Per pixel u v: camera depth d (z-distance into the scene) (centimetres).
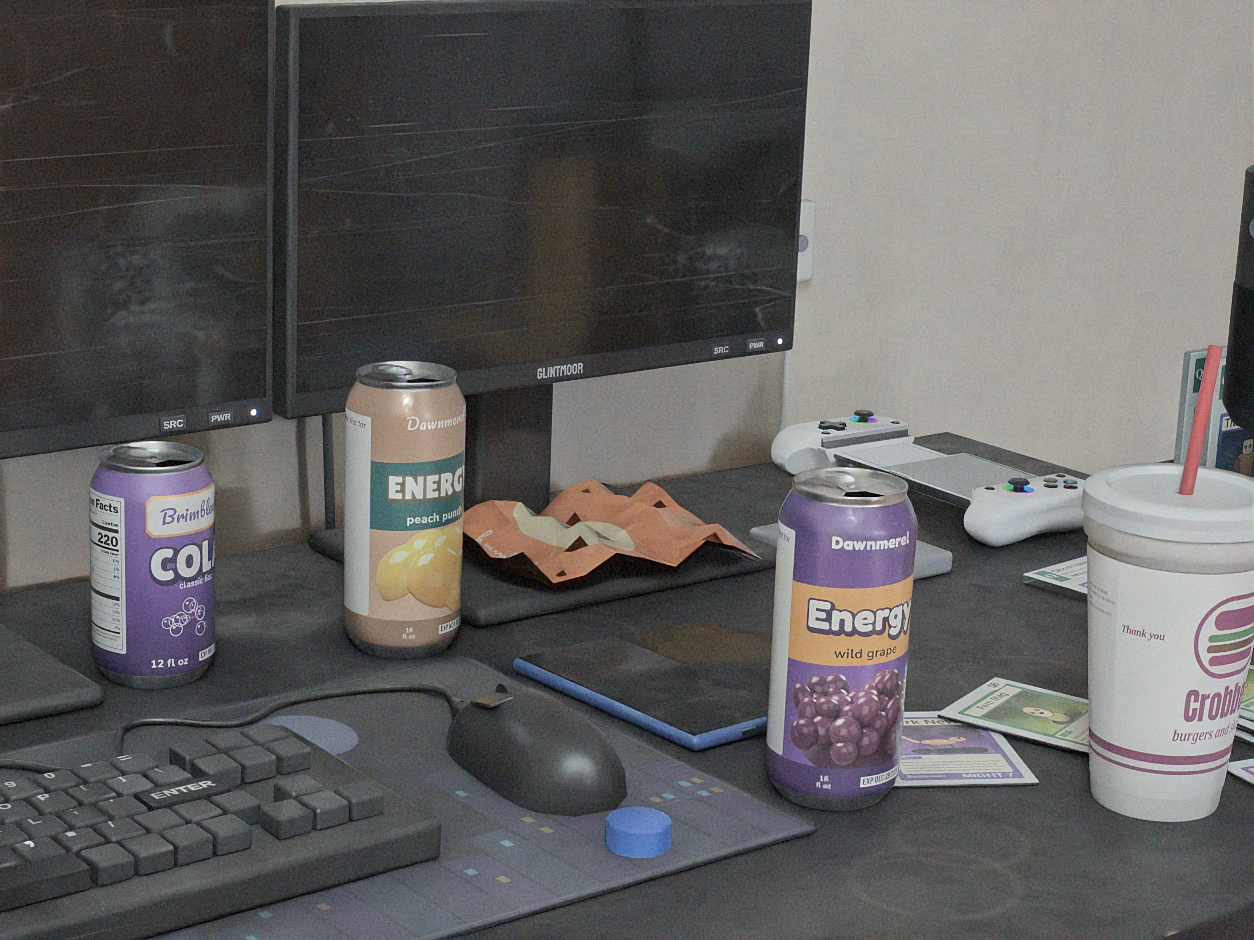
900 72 191.4
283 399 147.0
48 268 135.4
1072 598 158.4
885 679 122.2
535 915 111.3
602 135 156.5
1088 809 125.4
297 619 148.7
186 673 136.6
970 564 164.6
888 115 191.6
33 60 132.2
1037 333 207.4
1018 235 203.4
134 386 140.3
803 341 191.4
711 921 111.4
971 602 156.9
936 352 200.6
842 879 116.3
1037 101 201.3
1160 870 118.5
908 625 123.1
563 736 122.5
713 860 117.4
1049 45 200.7
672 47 158.3
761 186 165.4
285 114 142.8
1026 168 202.2
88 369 138.3
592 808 121.7
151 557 133.9
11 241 133.8
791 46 164.3
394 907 110.8
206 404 143.4
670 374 184.0
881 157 192.1
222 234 141.5
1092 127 206.0
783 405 190.4
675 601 154.8
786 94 165.0
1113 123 207.5
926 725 135.1
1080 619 154.4
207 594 136.6
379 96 145.9
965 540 169.8
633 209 159.3
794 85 165.2
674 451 185.9
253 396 145.2
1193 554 119.2
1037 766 130.7
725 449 188.9
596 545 153.3
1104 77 205.5
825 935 110.5
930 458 181.3
